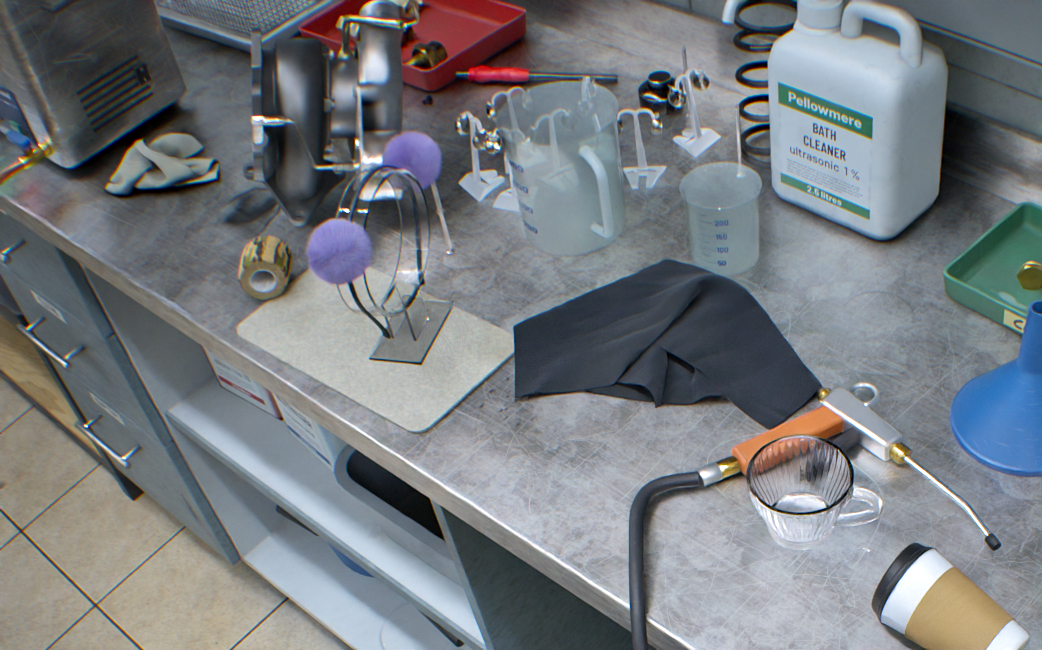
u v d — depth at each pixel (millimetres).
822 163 1129
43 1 1166
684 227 1192
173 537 2157
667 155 1264
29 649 2032
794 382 1056
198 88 1423
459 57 1355
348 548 1514
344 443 1523
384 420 1064
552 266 1168
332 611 1889
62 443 2313
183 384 1674
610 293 1118
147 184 1284
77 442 2221
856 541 967
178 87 1376
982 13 1033
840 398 1022
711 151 1264
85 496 2227
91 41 1244
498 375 1087
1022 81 1100
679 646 928
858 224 1159
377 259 1192
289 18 1474
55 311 1617
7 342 2354
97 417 1869
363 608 1889
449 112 1338
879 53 1035
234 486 1861
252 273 1132
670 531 980
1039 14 996
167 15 1547
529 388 1068
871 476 1003
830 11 1038
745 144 1239
